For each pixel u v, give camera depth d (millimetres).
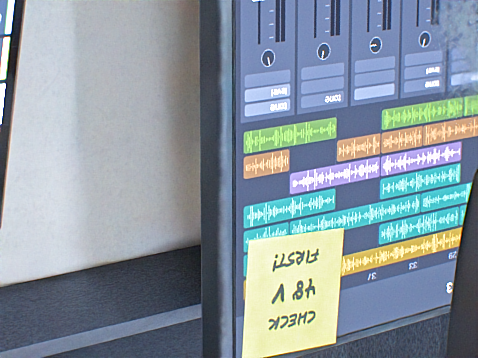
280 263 853
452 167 932
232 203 822
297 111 838
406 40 883
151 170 975
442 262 944
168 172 985
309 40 833
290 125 837
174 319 980
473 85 929
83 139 936
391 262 913
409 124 899
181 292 963
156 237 989
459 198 942
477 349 136
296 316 870
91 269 955
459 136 930
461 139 932
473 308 136
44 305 910
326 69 846
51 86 913
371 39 864
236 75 805
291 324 869
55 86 915
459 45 914
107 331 932
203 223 834
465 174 941
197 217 1009
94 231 956
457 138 929
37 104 909
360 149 876
